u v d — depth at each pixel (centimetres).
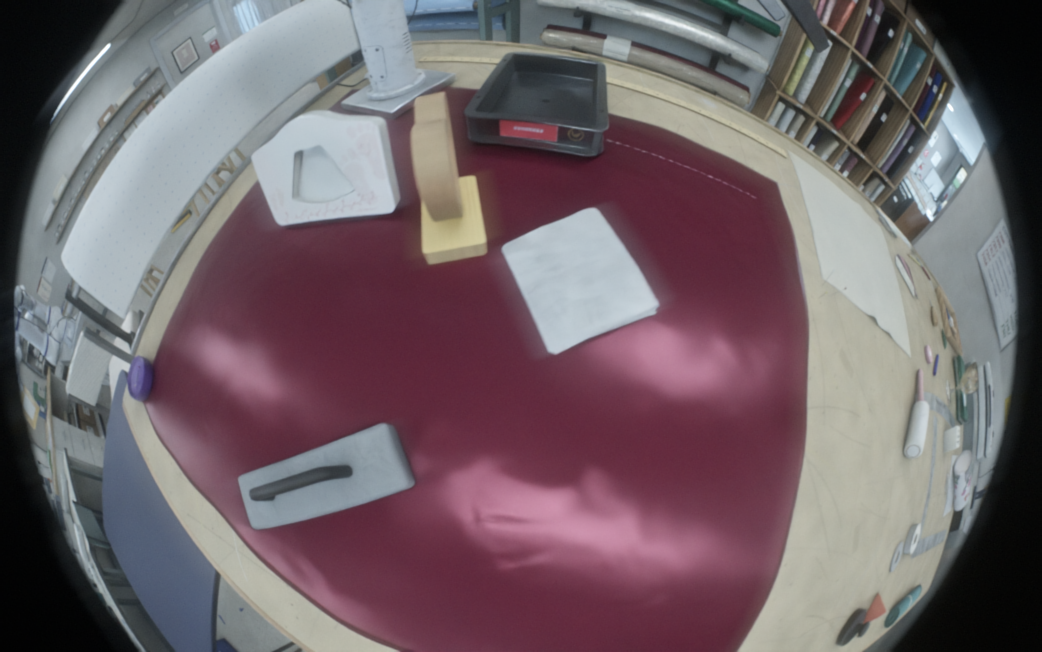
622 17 120.9
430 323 31.0
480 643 17.8
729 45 104.8
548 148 39.9
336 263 34.3
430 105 23.6
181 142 28.7
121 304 24.5
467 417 27.3
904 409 23.2
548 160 41.2
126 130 97.1
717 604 17.9
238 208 40.3
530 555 22.0
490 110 44.0
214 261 35.5
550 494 24.4
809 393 26.9
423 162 21.5
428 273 33.4
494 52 61.4
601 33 148.8
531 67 51.0
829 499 20.7
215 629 19.3
